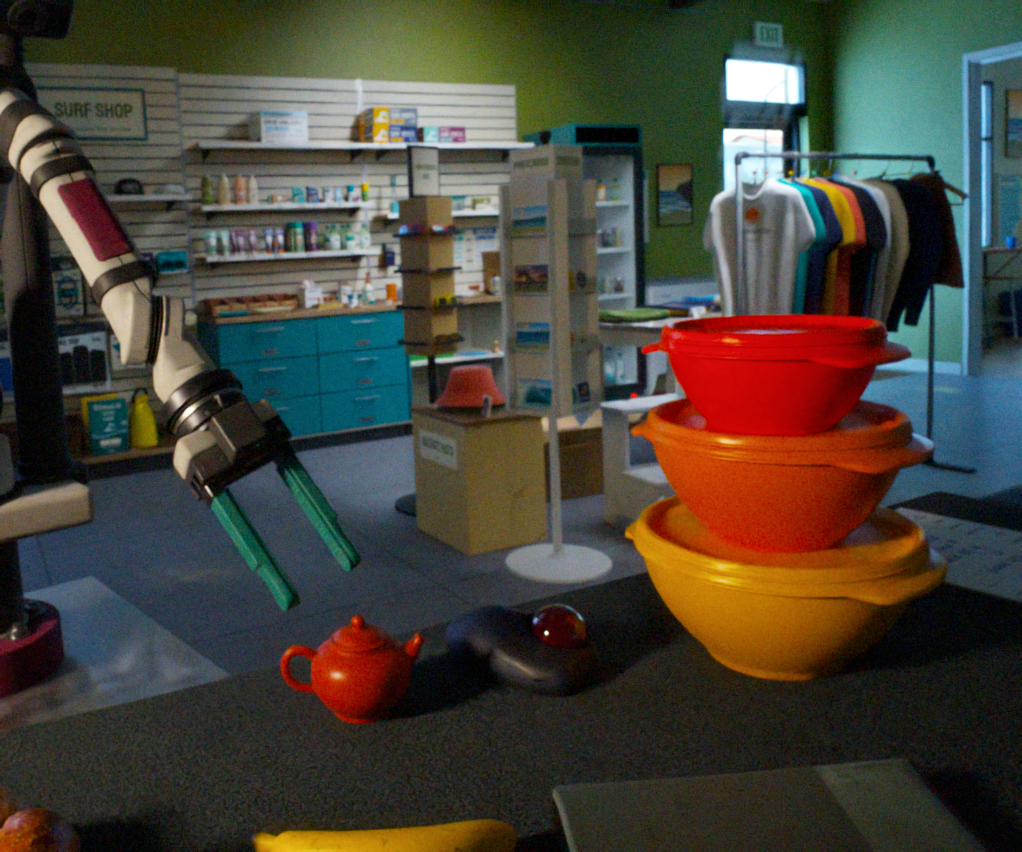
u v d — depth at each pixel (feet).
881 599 2.078
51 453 3.202
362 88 18.926
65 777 2.078
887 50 23.084
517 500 11.263
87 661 3.067
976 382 20.908
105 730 2.294
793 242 11.418
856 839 1.598
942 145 22.003
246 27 17.834
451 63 19.853
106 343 16.755
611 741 2.122
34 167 2.449
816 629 2.163
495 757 2.085
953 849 1.570
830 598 2.130
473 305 20.332
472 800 1.923
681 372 2.430
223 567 11.094
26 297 3.126
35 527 2.940
